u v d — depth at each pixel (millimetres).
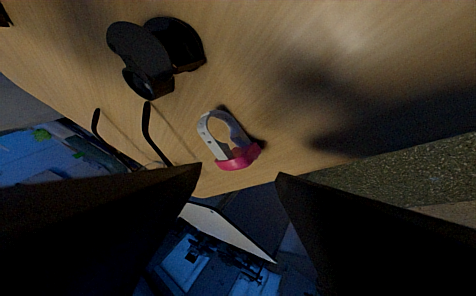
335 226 53
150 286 7593
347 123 95
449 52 59
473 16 52
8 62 265
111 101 207
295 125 112
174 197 56
